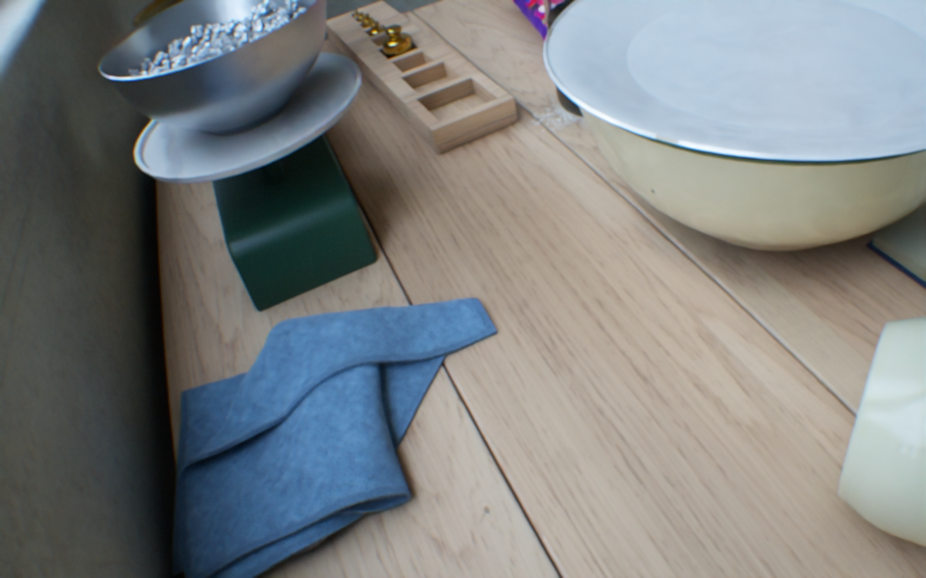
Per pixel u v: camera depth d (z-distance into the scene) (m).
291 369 0.389
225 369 0.428
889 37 0.398
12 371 0.260
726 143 0.311
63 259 0.366
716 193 0.341
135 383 0.409
